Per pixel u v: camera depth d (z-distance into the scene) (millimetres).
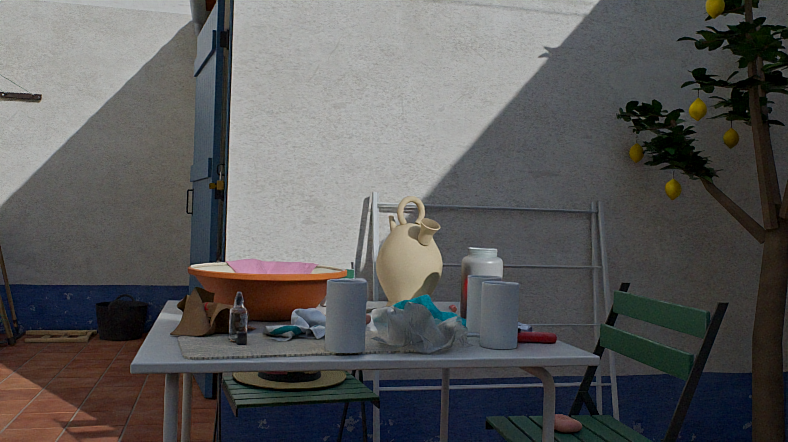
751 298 3027
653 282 2918
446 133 2709
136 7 5555
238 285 1537
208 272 1542
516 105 2774
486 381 2753
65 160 5445
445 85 2706
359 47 2629
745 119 2699
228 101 2736
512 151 2771
